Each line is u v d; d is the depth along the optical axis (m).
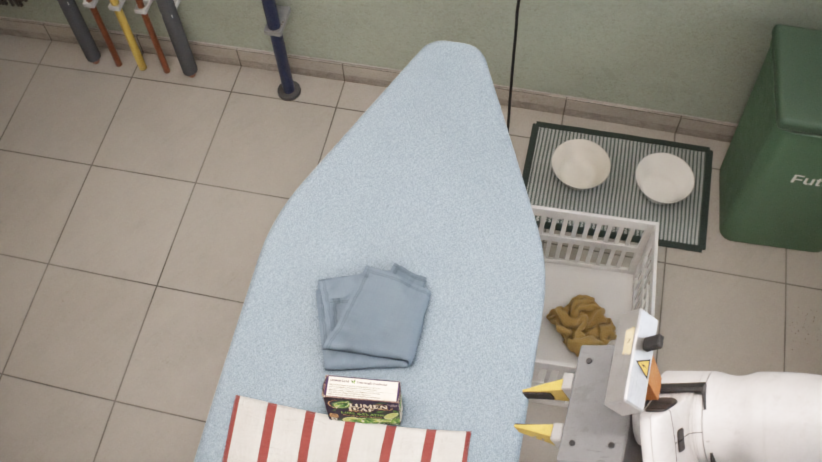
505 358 1.080
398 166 1.219
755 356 1.997
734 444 0.757
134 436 1.932
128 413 1.958
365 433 1.036
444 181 1.205
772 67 1.793
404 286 1.112
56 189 2.254
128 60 2.460
